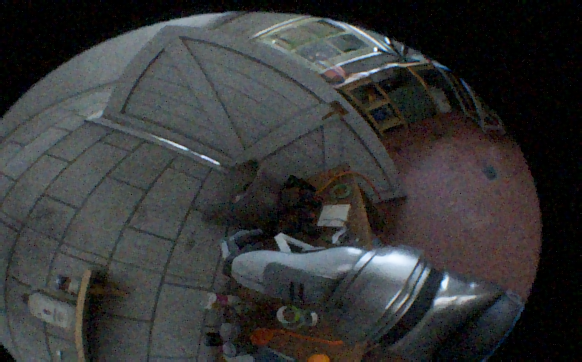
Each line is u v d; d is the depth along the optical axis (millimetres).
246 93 503
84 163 492
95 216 512
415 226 874
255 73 378
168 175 769
